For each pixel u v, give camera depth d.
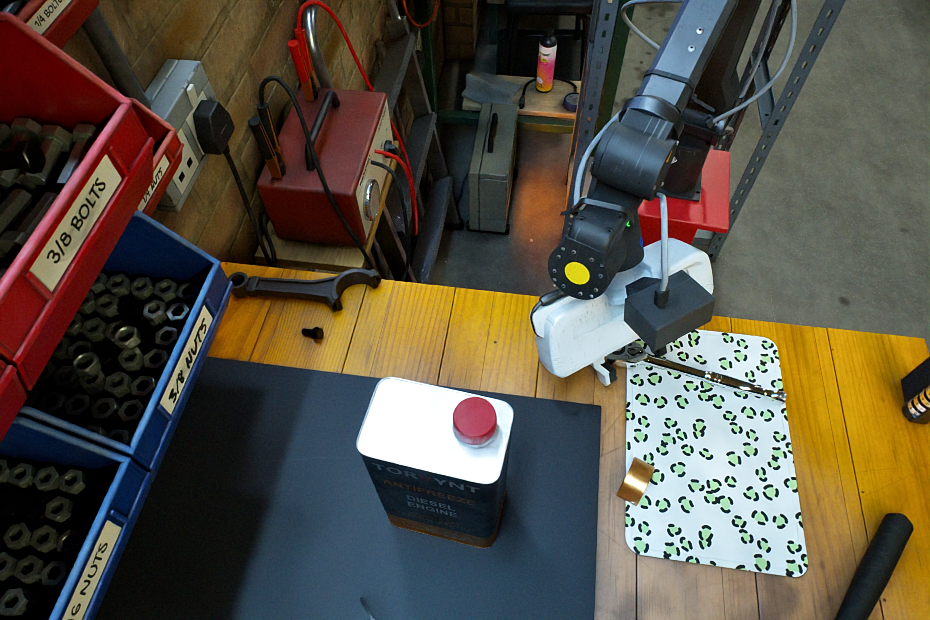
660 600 0.581
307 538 0.613
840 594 0.582
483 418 0.454
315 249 0.969
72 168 0.333
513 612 0.574
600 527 0.618
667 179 0.933
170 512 0.628
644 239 1.017
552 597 0.581
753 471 0.644
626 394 0.696
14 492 0.382
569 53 2.327
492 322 0.750
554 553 0.602
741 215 1.998
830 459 0.652
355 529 0.617
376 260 1.507
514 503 0.629
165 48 0.693
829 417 0.678
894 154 2.138
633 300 0.573
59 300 0.301
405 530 0.616
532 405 0.687
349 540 0.611
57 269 0.299
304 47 0.913
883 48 2.461
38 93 0.338
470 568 0.596
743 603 0.579
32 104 0.345
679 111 0.549
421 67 1.735
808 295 1.826
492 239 1.958
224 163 0.850
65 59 0.315
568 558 0.599
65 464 0.395
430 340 0.738
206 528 0.619
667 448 0.659
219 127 0.704
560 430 0.670
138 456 0.381
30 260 0.283
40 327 0.290
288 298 0.774
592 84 1.448
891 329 1.759
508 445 0.494
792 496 0.630
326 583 0.590
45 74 0.326
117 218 0.346
